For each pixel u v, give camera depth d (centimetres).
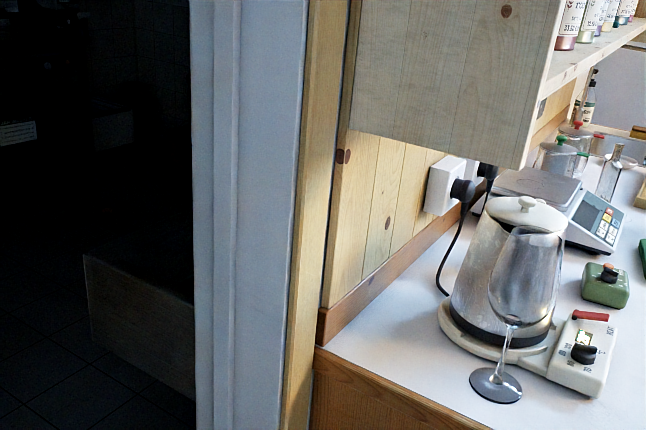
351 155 69.6
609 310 95.3
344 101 65.8
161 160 386.4
